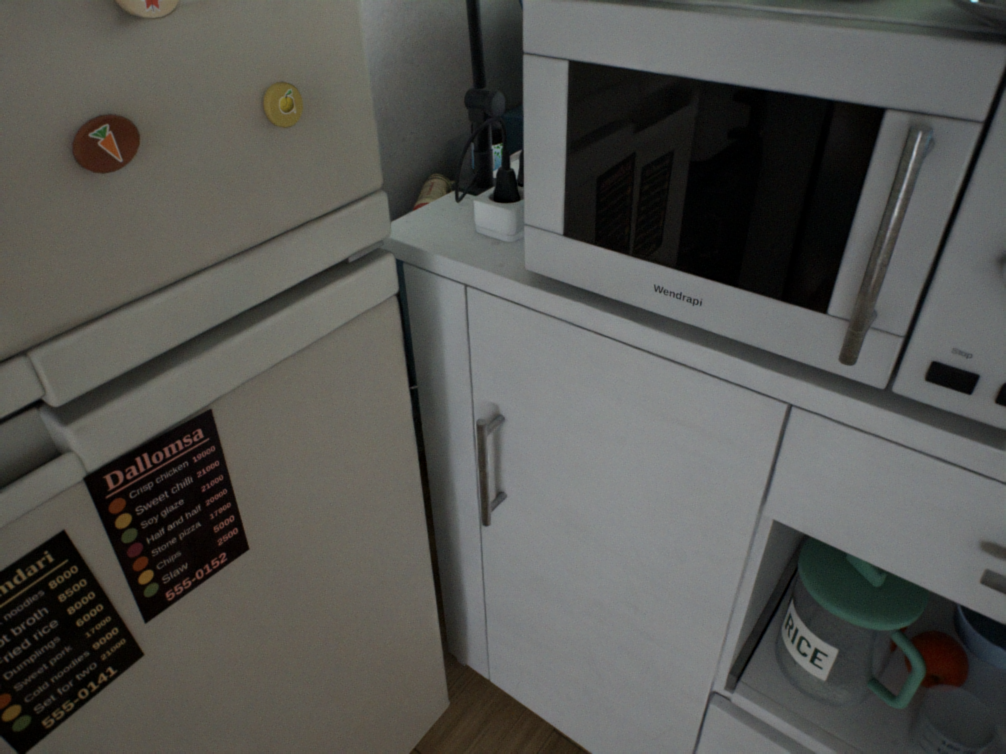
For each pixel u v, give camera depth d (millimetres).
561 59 571
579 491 824
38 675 540
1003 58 402
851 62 448
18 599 506
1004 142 420
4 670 516
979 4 386
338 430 719
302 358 647
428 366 886
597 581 890
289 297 629
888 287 501
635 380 688
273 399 634
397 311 729
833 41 448
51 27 403
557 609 980
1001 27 404
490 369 815
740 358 603
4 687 521
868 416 555
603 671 985
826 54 454
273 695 786
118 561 563
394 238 803
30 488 486
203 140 498
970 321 479
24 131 410
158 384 538
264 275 580
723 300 586
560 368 744
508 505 928
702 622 804
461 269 758
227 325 595
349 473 757
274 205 564
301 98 539
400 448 815
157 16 437
